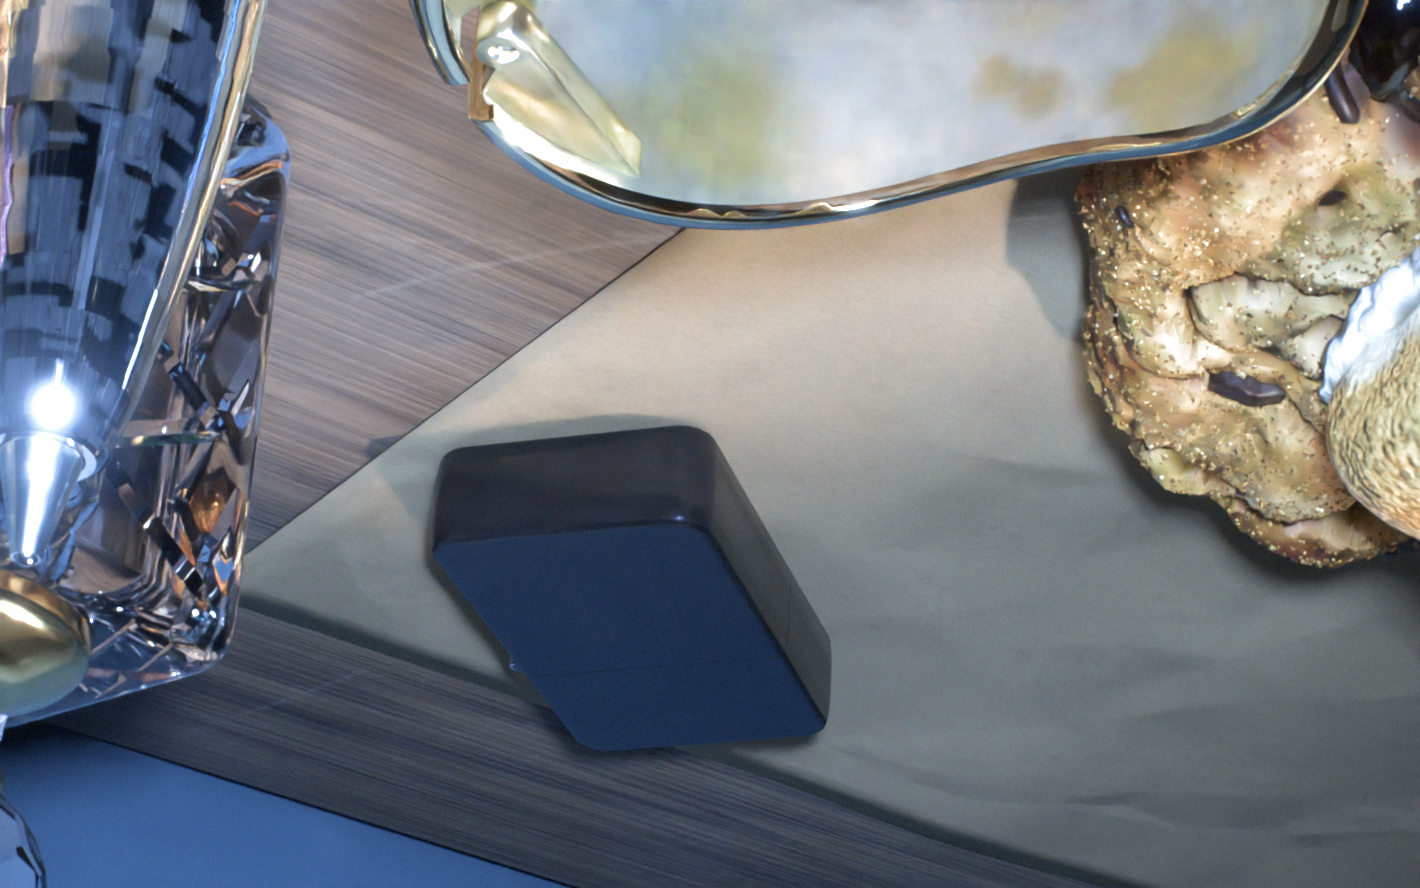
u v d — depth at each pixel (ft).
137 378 0.301
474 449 1.166
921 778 1.416
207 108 0.310
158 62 0.306
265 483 1.206
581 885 1.555
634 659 1.227
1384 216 0.893
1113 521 1.200
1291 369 0.974
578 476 1.146
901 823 1.459
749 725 1.274
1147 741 1.367
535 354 1.112
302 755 1.431
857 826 1.474
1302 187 0.891
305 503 1.218
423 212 1.037
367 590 1.280
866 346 1.097
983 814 1.445
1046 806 1.433
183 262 0.308
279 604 1.295
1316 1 0.730
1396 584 1.231
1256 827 1.451
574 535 1.141
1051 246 1.037
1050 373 1.107
